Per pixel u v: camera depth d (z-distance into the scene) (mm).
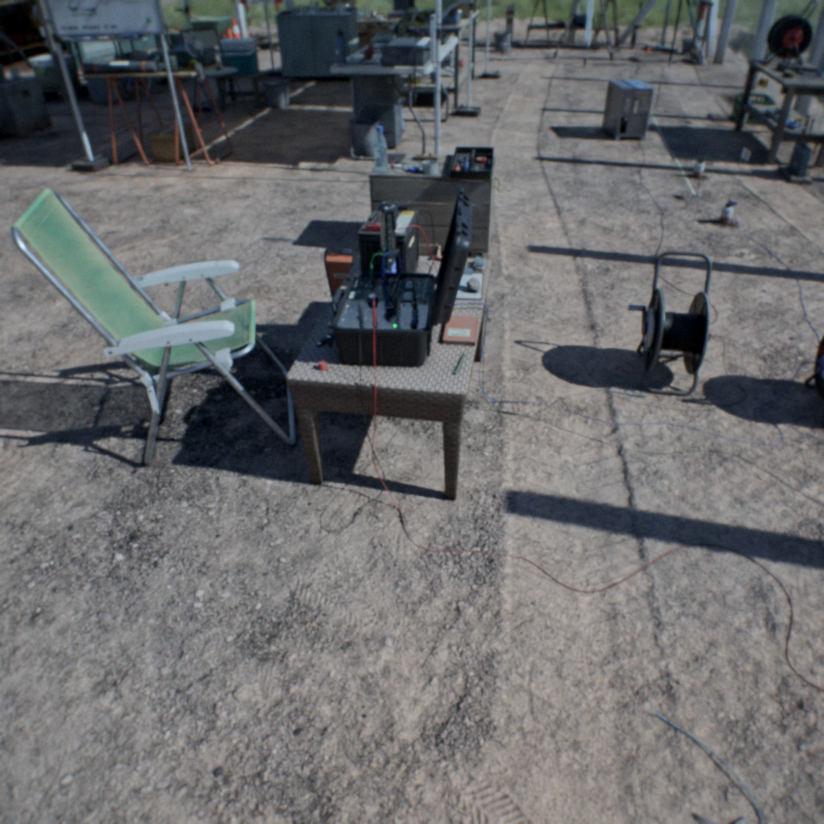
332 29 7960
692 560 1917
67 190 4900
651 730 1508
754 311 3159
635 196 4546
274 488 2199
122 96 7933
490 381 2698
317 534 2028
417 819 1363
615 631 1728
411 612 1790
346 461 2306
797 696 1564
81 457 2345
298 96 7620
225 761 1467
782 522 2032
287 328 3088
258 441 2404
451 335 2075
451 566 1918
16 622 1774
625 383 2670
